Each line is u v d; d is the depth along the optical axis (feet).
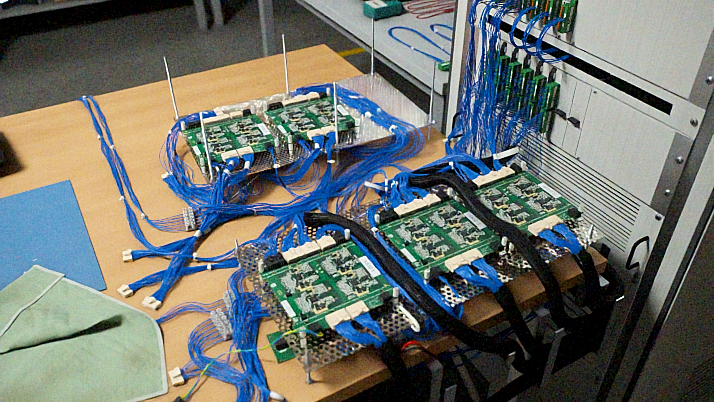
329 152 3.401
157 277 2.784
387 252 2.693
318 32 11.885
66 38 11.673
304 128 3.554
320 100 3.832
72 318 2.573
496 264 2.887
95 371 2.400
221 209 3.110
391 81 10.211
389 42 4.957
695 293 3.187
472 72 3.917
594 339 2.997
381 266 2.680
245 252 2.784
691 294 3.165
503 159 3.299
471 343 2.455
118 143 3.745
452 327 2.411
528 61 3.424
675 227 2.940
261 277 2.635
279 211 3.178
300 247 2.709
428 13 5.467
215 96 4.226
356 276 2.597
